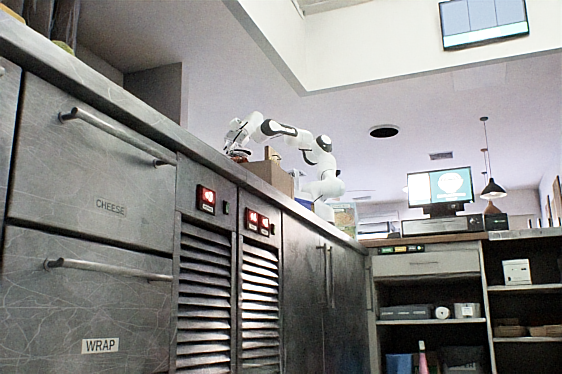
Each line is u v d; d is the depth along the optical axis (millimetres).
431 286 3346
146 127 1043
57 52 812
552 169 7113
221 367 1273
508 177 8089
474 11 3284
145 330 984
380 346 2966
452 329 3244
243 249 1456
